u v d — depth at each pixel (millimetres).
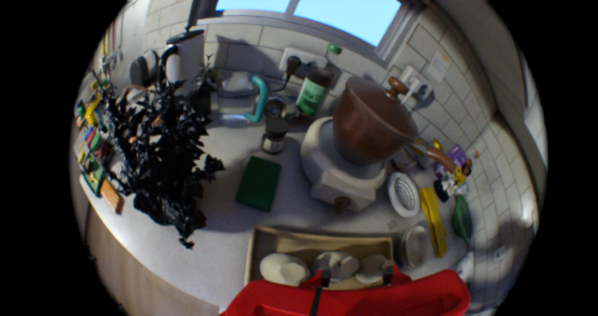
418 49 317
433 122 532
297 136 421
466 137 546
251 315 69
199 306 484
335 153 325
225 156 319
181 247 180
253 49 383
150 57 252
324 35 370
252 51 388
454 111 456
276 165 330
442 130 553
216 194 268
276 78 469
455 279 51
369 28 352
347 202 291
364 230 327
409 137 218
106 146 119
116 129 58
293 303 90
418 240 326
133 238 119
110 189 111
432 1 136
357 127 241
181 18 208
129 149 96
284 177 341
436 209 439
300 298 97
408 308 54
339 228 313
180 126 100
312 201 331
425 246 300
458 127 514
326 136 346
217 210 252
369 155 260
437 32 232
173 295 421
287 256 212
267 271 188
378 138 232
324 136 344
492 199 340
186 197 119
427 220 410
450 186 469
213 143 325
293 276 172
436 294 52
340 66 426
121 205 130
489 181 393
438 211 438
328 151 322
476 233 388
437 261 322
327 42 367
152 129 73
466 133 526
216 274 183
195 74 294
